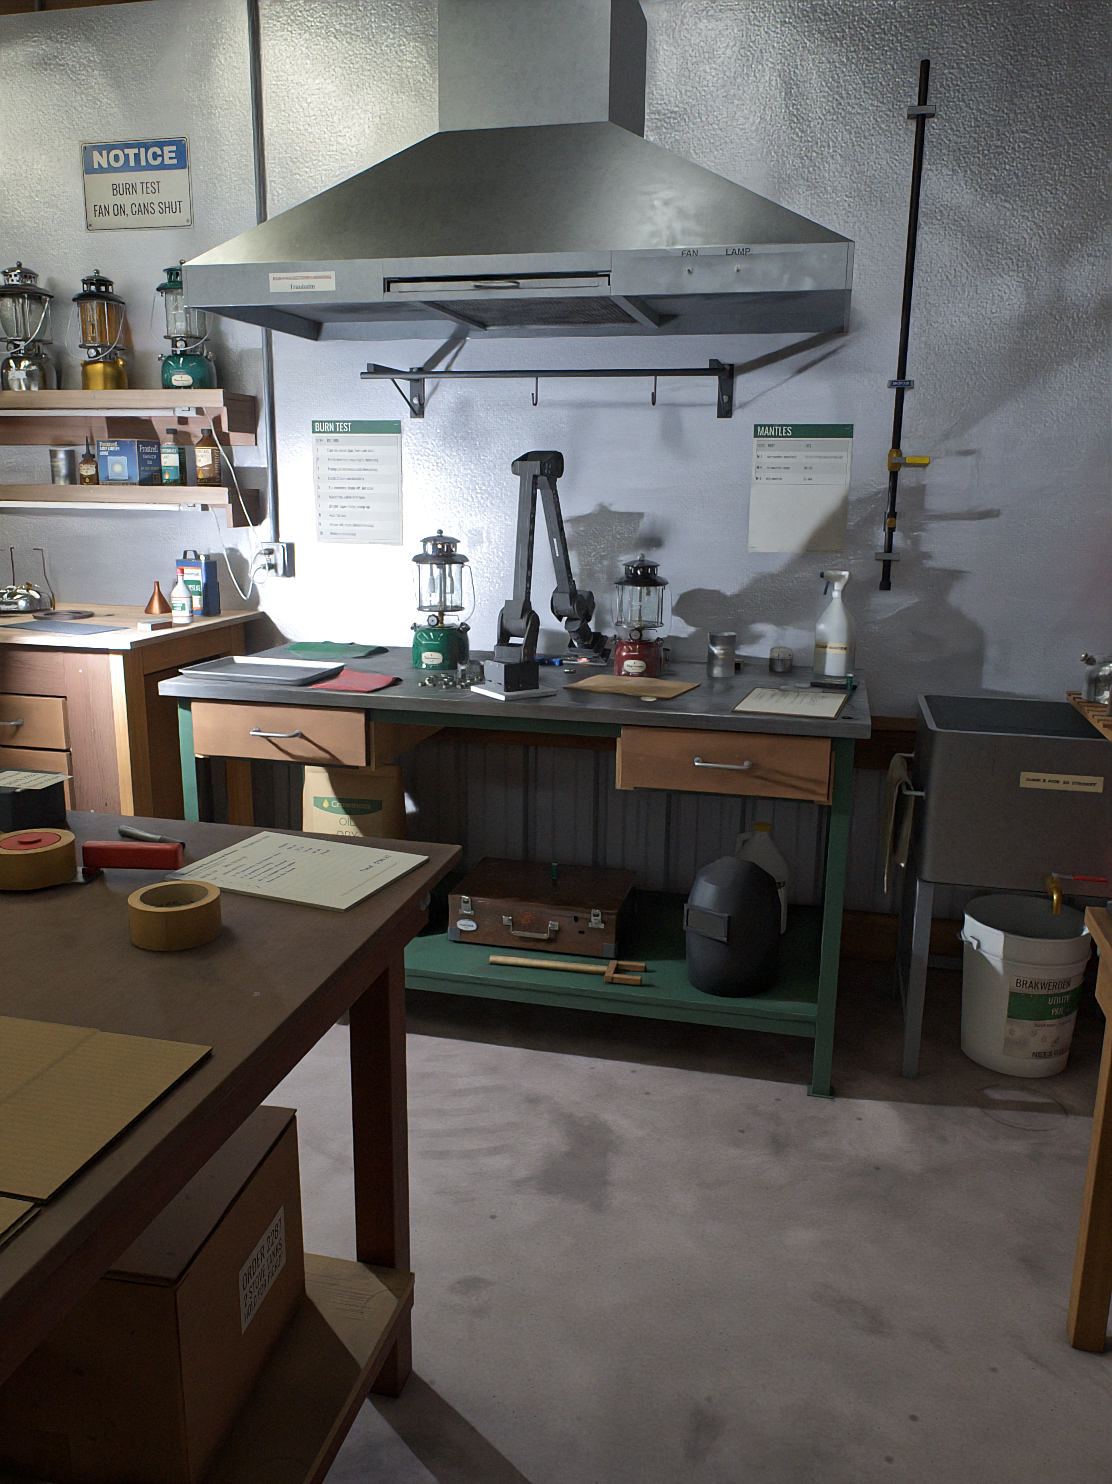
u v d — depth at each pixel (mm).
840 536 3058
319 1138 2459
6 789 1639
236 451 3422
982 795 2552
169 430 3343
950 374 2911
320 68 3122
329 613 3463
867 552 3052
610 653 3280
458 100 2595
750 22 2847
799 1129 2514
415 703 2646
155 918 1264
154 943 1271
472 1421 1727
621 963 2841
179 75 3219
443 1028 2954
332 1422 1428
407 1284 1673
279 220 2603
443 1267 2062
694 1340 1895
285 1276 1569
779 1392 1789
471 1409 1749
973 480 2952
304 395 3333
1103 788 2487
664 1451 1678
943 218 2839
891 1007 3102
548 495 2775
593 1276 2044
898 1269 2071
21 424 3560
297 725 2746
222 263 2583
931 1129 2520
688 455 3109
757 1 2834
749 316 2984
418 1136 2470
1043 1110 2601
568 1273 2051
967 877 2599
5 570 3702
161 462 3362
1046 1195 2291
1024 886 2573
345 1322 1597
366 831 3320
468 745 3609
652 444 3126
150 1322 1262
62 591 3668
